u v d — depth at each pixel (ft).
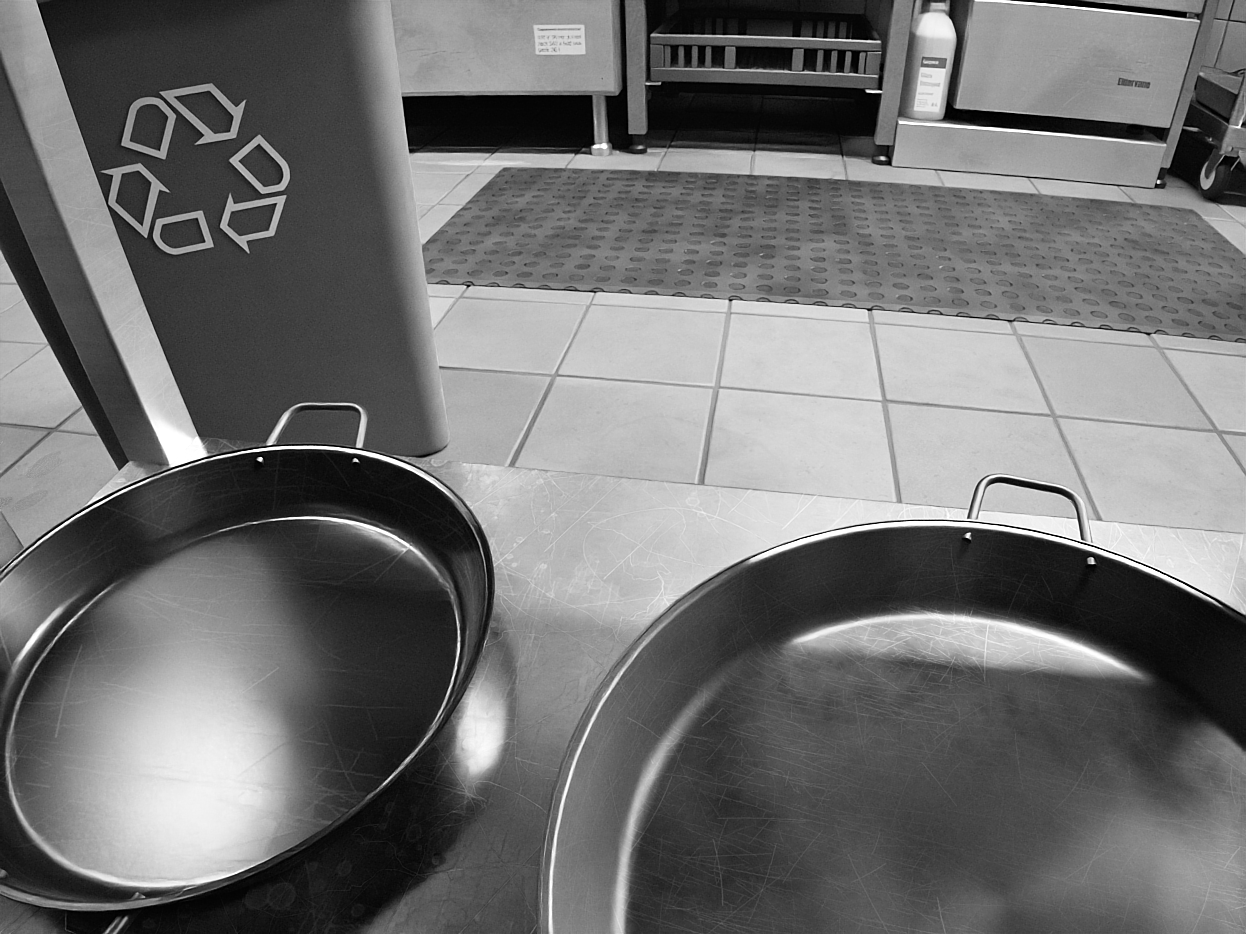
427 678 1.299
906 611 1.390
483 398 3.102
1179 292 3.798
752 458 2.752
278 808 1.104
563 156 5.804
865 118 6.704
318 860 1.047
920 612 1.389
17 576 1.333
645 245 4.291
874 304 3.679
